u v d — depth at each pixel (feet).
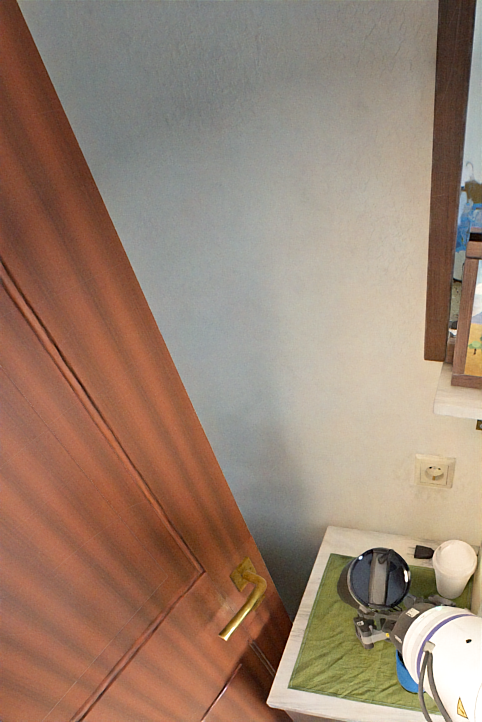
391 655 2.834
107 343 1.295
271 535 3.801
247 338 2.246
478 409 1.928
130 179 1.679
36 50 0.861
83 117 1.514
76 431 1.343
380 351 2.199
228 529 2.235
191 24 1.272
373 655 2.834
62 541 1.419
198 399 2.647
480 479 2.841
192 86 1.407
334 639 2.895
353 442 2.756
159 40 1.313
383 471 2.929
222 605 2.432
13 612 1.340
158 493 1.719
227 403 2.641
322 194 1.645
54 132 0.956
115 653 1.845
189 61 1.351
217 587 2.327
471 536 3.353
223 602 2.431
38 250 1.030
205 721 2.721
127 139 1.561
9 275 1.009
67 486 1.366
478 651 1.203
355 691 2.696
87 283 1.170
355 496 3.190
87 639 1.658
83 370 1.259
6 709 1.425
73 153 1.009
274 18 1.241
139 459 1.574
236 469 3.147
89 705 1.775
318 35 1.262
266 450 2.936
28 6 1.267
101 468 1.476
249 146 1.540
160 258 1.945
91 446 1.411
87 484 1.431
